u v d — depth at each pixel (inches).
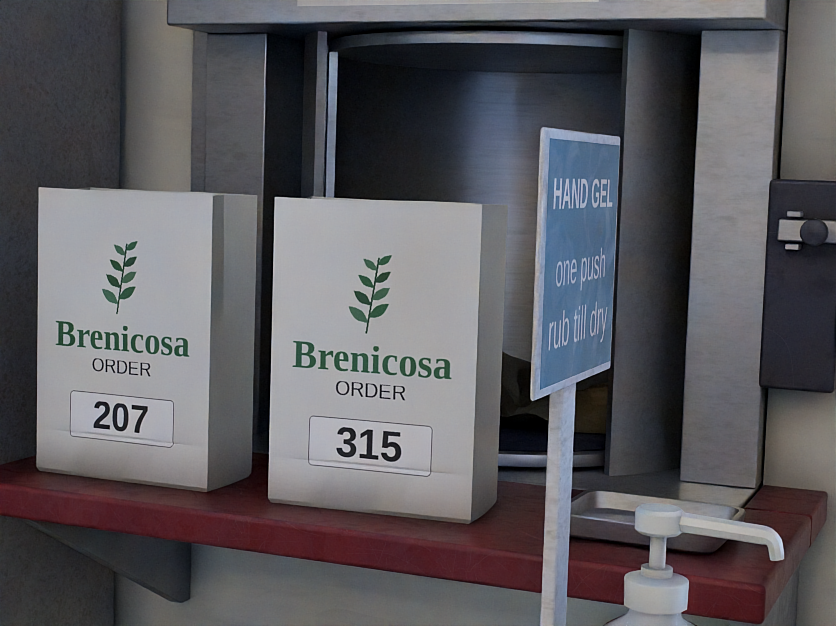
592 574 43.27
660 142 55.42
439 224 47.03
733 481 54.53
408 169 69.49
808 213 52.02
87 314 52.23
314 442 48.99
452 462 47.52
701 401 54.76
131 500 49.42
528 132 70.76
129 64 64.50
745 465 54.31
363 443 48.46
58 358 52.85
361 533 46.12
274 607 63.74
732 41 53.36
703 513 48.12
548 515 30.26
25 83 57.79
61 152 60.22
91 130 62.05
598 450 57.52
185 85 63.51
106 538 58.86
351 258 48.08
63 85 60.06
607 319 32.21
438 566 45.14
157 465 51.55
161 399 51.31
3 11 56.28
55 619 61.93
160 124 64.13
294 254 48.71
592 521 45.52
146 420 51.61
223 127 61.61
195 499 49.80
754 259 53.63
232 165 61.58
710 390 54.60
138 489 51.05
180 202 50.43
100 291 51.95
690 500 48.44
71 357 52.65
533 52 58.51
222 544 48.04
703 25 52.28
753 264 53.66
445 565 45.05
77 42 60.74
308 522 47.08
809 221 50.34
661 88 55.19
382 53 61.42
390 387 47.98
